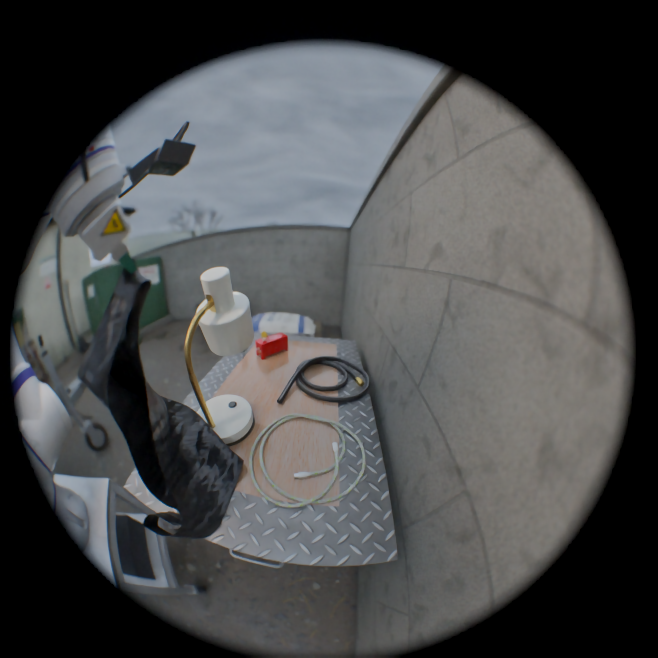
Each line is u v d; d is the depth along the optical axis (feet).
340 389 1.863
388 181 1.576
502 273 0.422
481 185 0.368
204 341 6.312
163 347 5.606
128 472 1.522
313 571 1.128
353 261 5.051
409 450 1.060
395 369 1.549
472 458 0.501
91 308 3.713
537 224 0.193
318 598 0.756
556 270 0.180
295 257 7.094
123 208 4.738
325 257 7.054
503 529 0.188
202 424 1.044
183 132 0.191
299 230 6.528
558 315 0.204
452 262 0.743
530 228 0.229
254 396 1.654
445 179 0.598
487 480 0.378
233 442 1.137
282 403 1.614
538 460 0.203
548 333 0.248
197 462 0.852
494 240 0.422
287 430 1.347
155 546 0.551
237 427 1.181
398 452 1.220
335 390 1.839
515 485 0.248
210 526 0.562
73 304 3.453
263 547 0.562
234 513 0.710
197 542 1.129
